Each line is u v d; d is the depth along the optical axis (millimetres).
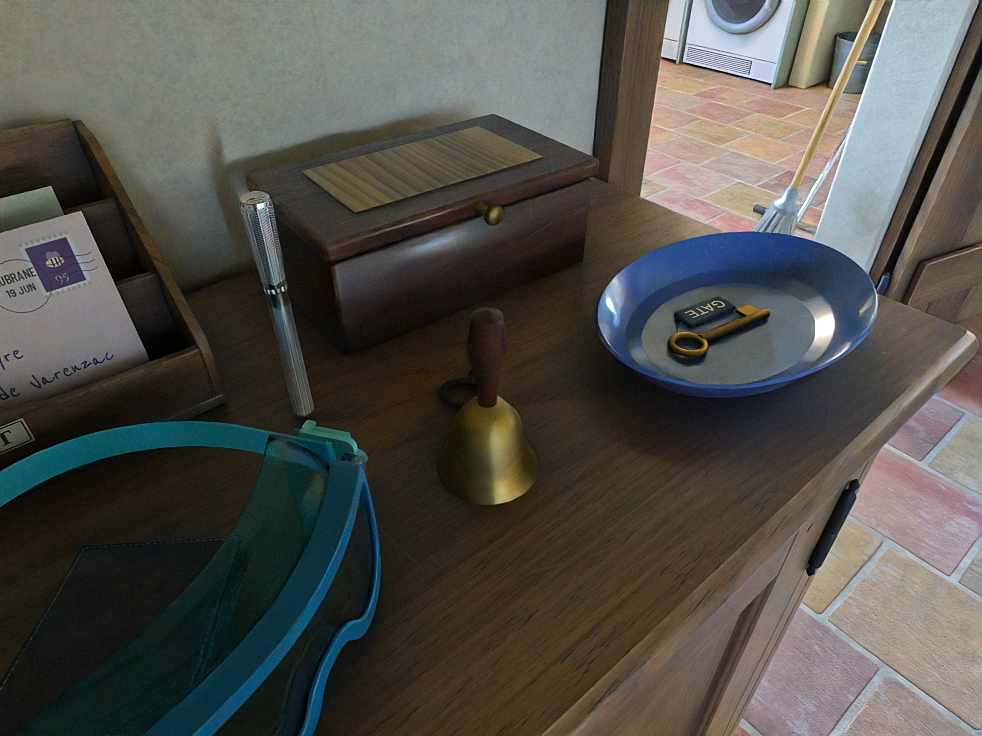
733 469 356
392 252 413
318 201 424
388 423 386
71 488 349
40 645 260
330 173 456
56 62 400
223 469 359
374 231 395
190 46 442
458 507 337
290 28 478
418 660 275
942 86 1377
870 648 1136
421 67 563
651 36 685
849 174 1579
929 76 1379
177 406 380
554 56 653
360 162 471
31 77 395
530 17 612
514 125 532
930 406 1610
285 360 359
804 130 3099
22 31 383
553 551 316
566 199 481
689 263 492
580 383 413
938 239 1569
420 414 392
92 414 349
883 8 3579
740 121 3197
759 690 1081
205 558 297
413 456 365
